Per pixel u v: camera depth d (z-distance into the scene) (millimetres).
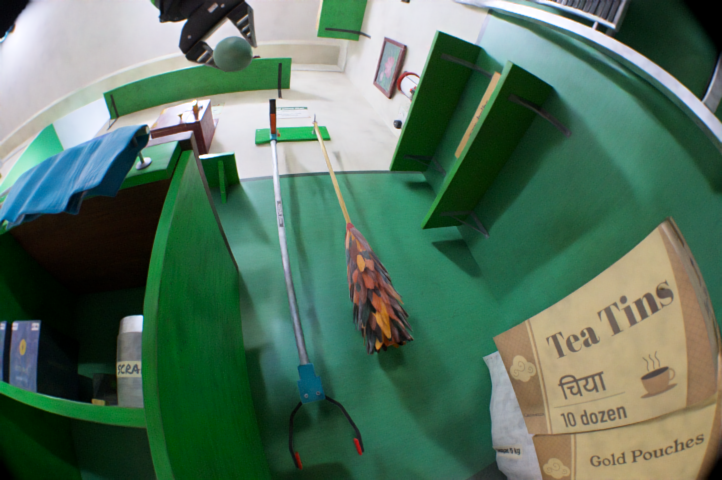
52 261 298
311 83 1457
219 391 271
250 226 694
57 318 322
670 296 116
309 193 813
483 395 531
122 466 246
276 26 1526
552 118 418
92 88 1015
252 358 495
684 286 98
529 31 367
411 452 433
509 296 655
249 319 544
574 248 440
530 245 567
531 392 321
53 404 81
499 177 632
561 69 343
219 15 222
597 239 379
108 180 167
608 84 251
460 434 467
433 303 663
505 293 670
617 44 133
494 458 431
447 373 555
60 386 147
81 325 392
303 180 846
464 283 722
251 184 792
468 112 683
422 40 774
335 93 1393
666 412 85
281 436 413
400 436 453
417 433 461
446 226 805
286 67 1211
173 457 112
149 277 182
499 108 431
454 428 475
